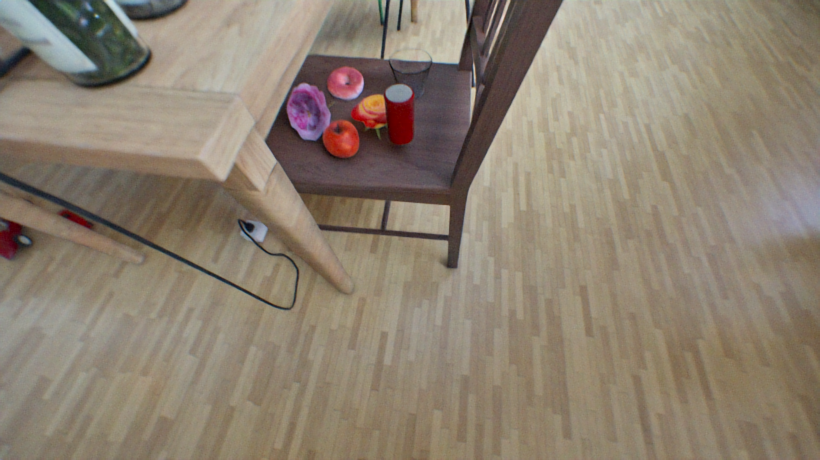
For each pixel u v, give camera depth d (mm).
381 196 606
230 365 825
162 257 987
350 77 667
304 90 561
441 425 746
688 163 1117
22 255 1004
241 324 877
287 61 312
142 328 879
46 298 930
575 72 1386
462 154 467
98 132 229
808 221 990
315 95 556
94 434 756
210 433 751
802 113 1225
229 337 860
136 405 784
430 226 1017
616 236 982
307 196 1090
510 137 1202
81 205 1096
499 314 872
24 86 258
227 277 948
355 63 724
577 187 1078
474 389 782
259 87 272
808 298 871
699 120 1221
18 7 195
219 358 834
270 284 933
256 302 907
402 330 857
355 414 762
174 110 239
